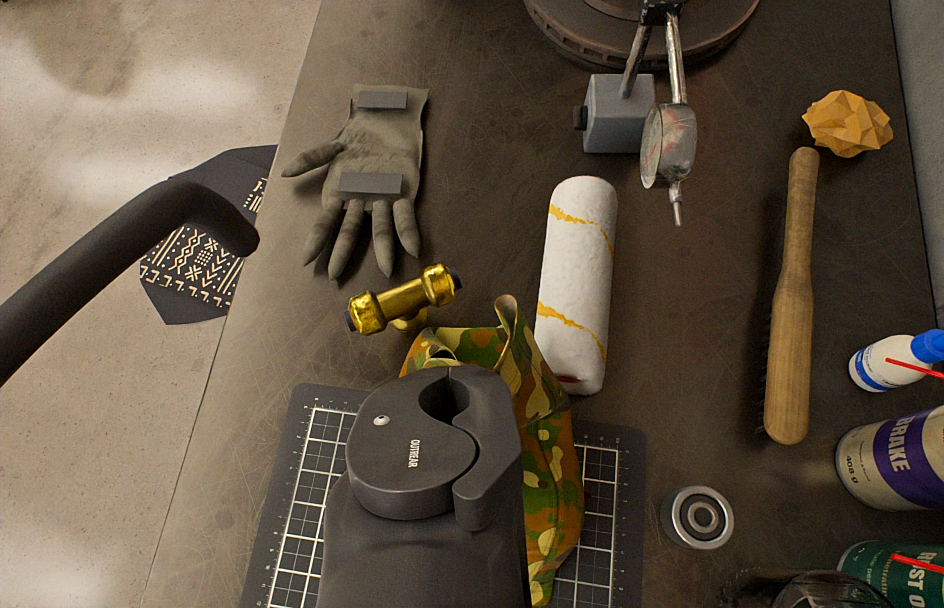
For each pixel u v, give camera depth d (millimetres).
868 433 424
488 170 563
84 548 1299
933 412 368
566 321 445
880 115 524
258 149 1654
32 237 1593
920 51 576
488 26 628
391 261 517
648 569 433
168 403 1408
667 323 500
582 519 402
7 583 1281
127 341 1470
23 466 1371
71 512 1328
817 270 510
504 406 220
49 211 1621
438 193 557
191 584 445
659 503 449
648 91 519
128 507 1326
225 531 458
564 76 599
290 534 452
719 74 590
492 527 175
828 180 541
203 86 1751
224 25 1834
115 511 1324
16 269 1560
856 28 602
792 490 447
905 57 598
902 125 558
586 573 432
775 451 458
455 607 145
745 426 466
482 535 172
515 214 545
